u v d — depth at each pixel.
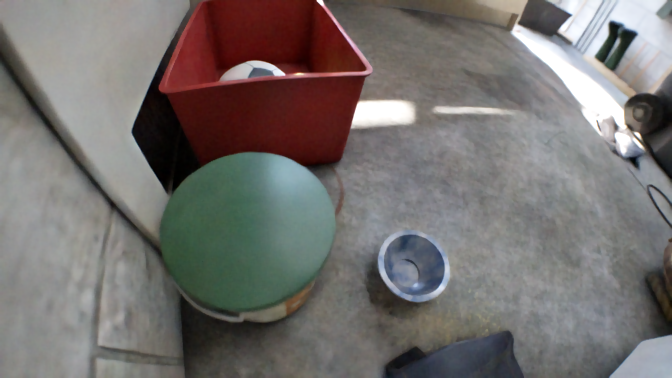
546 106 0.963
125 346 0.210
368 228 0.523
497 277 0.479
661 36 1.188
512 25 1.636
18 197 0.118
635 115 1.005
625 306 0.438
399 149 0.665
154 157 0.437
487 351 0.363
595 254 0.527
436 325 0.418
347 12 1.289
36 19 0.114
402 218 0.544
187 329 0.375
